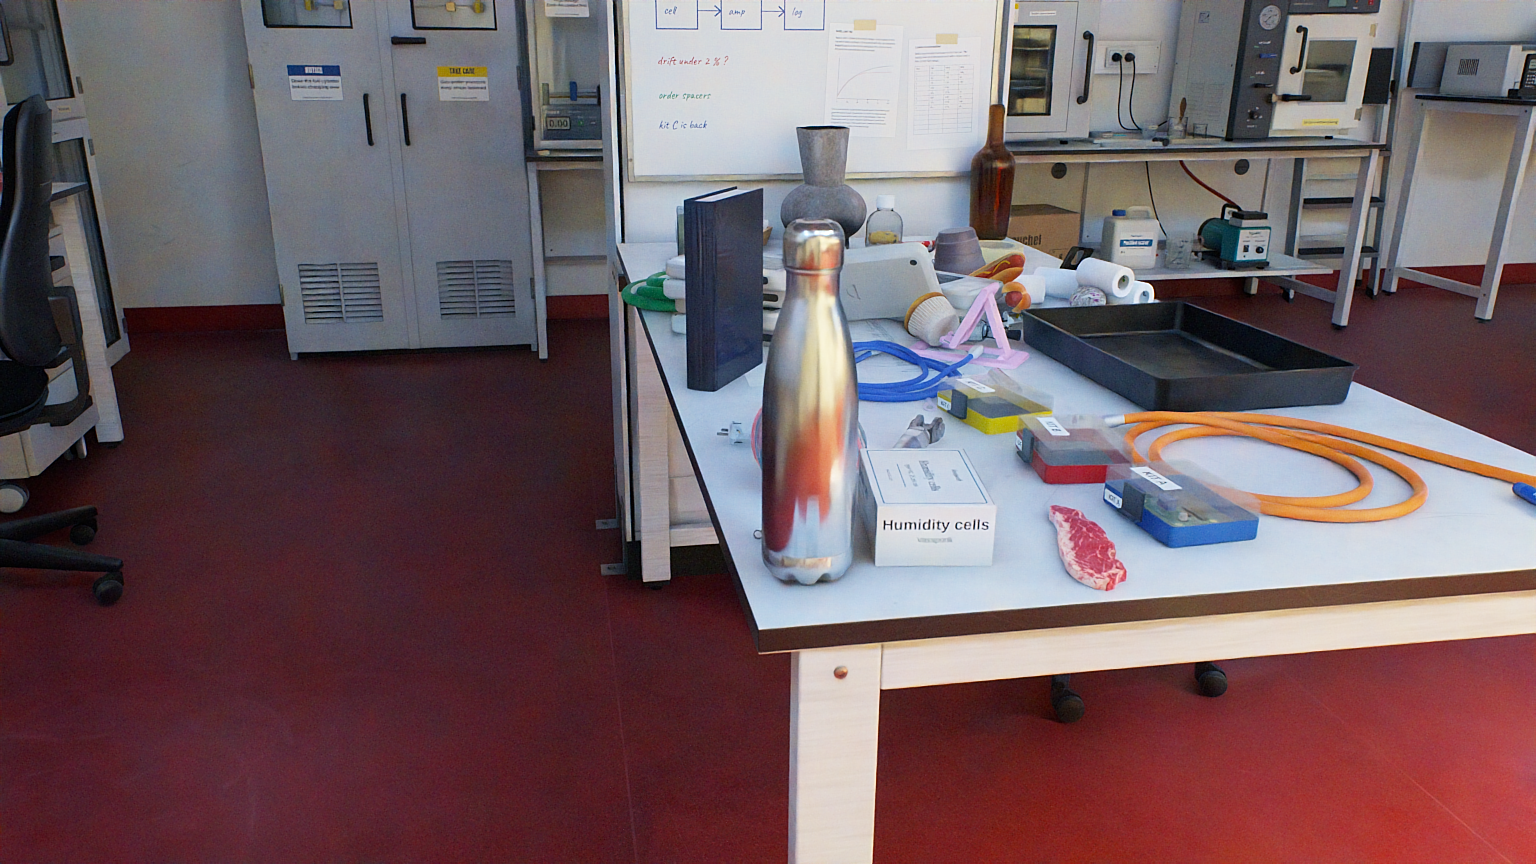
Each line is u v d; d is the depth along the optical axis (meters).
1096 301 1.672
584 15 3.990
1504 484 1.049
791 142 2.275
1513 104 4.682
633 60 2.174
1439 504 1.002
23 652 2.240
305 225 4.097
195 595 2.466
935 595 0.832
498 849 1.697
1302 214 5.368
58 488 3.046
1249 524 0.920
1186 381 1.212
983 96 2.313
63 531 2.783
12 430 2.324
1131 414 1.178
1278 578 0.862
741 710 2.048
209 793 1.823
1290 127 4.577
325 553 2.668
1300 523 0.961
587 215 4.723
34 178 2.183
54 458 2.945
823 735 0.824
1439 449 1.137
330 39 3.920
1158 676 2.168
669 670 2.177
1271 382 1.241
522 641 2.280
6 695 2.095
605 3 2.179
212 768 1.885
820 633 0.793
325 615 2.381
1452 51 5.083
